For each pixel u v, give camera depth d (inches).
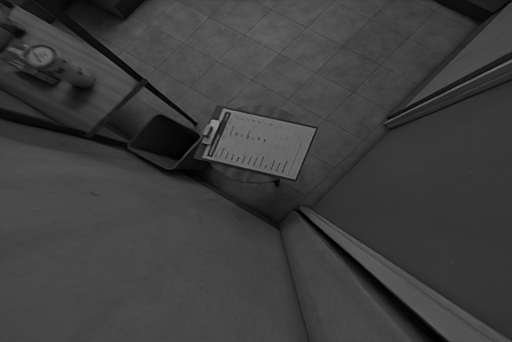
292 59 36.97
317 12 37.33
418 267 10.61
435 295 8.18
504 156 11.95
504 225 8.99
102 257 7.65
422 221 12.91
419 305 7.51
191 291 8.50
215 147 16.71
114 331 5.50
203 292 8.84
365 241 15.86
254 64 37.20
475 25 35.99
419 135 23.87
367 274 13.84
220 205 25.44
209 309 8.10
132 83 20.63
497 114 15.58
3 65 21.34
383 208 17.57
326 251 14.89
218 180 36.14
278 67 36.98
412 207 14.72
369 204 20.07
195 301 8.10
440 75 29.40
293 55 37.01
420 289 8.84
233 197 35.84
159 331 6.17
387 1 36.92
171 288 8.06
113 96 20.63
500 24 26.20
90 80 20.28
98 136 22.05
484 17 35.00
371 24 36.77
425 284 9.63
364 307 8.65
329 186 35.28
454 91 22.23
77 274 6.47
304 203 35.27
